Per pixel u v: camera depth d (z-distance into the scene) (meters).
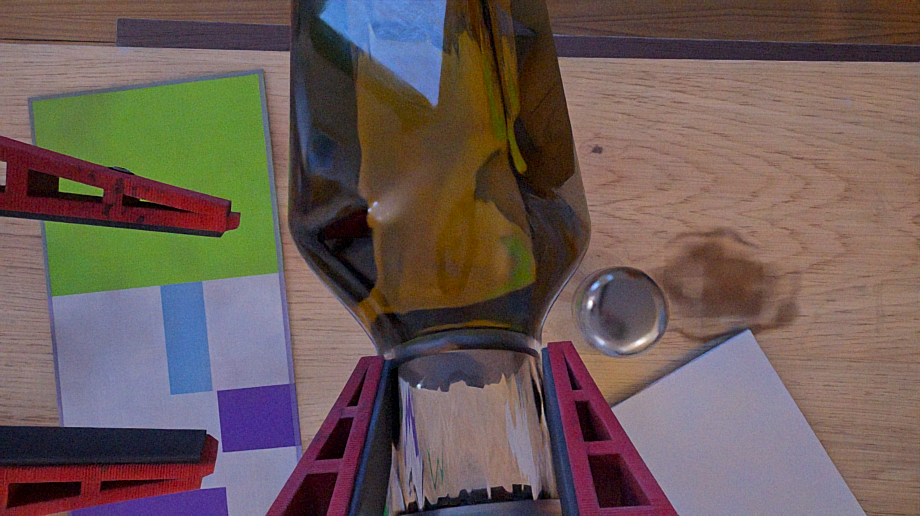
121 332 0.569
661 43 0.843
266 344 0.560
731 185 0.534
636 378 0.539
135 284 0.568
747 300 0.532
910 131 0.524
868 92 0.527
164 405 0.566
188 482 0.099
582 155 0.543
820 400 0.528
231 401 0.562
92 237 0.571
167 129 0.567
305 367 0.560
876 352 0.525
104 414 0.570
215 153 0.563
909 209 0.524
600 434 0.088
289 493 0.079
